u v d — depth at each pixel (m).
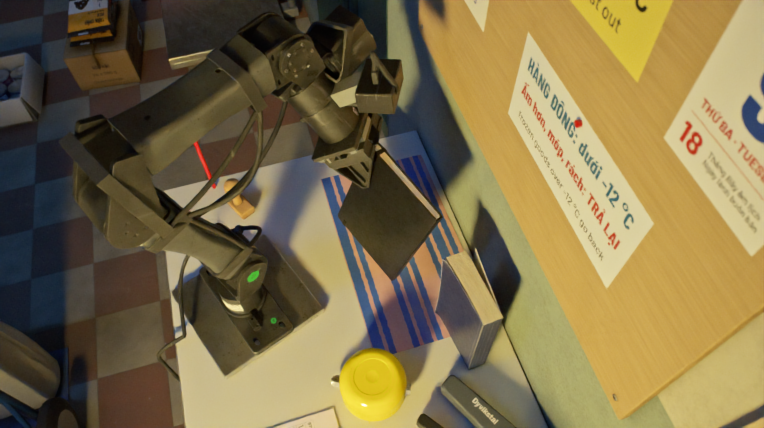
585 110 0.519
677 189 0.423
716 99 0.363
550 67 0.560
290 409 0.876
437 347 0.927
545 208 0.653
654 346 0.505
